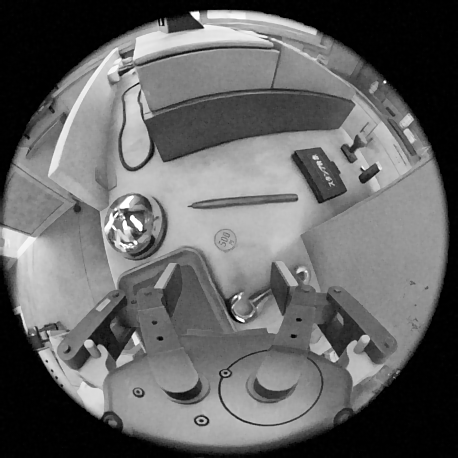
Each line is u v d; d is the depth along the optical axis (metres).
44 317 0.877
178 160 0.233
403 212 0.058
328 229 0.152
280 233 0.215
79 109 0.124
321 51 0.452
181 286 0.127
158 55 0.071
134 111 0.263
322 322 0.077
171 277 0.104
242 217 0.218
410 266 0.056
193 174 0.229
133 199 0.175
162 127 0.162
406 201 0.053
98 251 1.081
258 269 0.206
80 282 1.019
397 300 0.068
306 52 0.493
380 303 0.089
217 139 0.222
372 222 0.091
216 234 0.211
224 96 0.147
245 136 0.235
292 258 0.209
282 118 0.209
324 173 0.218
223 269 0.205
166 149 0.202
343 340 0.055
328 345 0.182
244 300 0.198
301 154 0.224
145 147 0.239
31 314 0.841
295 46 0.454
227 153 0.237
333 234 0.146
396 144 0.518
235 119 0.192
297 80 0.137
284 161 0.238
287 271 0.106
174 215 0.216
